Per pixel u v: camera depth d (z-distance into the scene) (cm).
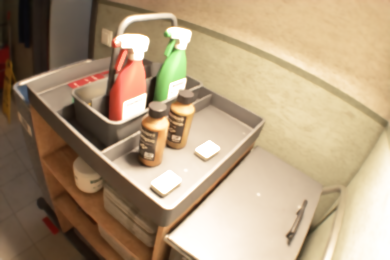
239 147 65.8
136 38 52.4
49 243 130.7
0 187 149.4
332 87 67.2
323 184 80.9
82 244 121.3
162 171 60.7
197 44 90.4
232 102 84.4
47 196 118.3
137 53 55.5
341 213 56.1
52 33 183.4
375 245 31.8
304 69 70.8
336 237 49.4
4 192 147.5
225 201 62.5
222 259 49.0
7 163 169.1
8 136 192.7
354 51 58.2
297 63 71.4
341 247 47.8
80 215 102.7
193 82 83.8
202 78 95.3
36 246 125.6
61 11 177.8
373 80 57.6
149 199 47.5
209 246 51.2
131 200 52.1
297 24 66.0
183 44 67.3
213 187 67.0
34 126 79.4
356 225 46.9
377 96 58.4
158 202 46.4
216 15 80.8
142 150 58.5
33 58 185.6
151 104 54.2
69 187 81.9
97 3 112.1
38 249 124.5
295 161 85.0
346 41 58.6
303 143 80.6
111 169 51.9
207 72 92.9
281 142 85.8
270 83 79.9
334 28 59.3
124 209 70.4
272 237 55.5
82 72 88.4
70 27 195.2
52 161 89.1
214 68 90.4
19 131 201.7
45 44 187.5
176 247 51.9
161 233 51.5
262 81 81.4
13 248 117.8
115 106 59.1
